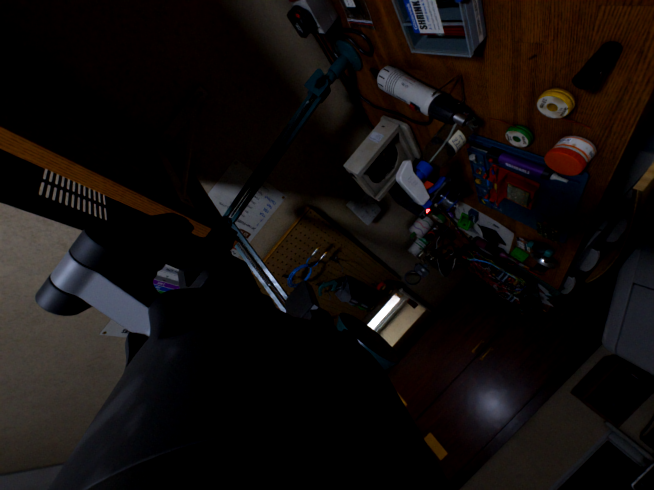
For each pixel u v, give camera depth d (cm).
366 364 6.0
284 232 96.8
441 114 45.4
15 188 33.1
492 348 213.4
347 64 62.3
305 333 5.9
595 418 186.1
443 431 210.5
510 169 55.2
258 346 5.2
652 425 172.1
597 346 184.0
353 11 48.5
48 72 46.8
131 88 54.0
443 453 205.4
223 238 14.8
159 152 58.8
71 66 48.0
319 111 79.5
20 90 35.5
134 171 40.6
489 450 192.7
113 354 84.3
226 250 13.4
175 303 7.7
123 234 8.4
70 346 75.1
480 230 98.7
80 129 39.2
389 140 71.4
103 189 33.1
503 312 219.1
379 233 130.7
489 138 52.4
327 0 50.8
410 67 51.4
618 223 93.8
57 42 45.6
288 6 61.4
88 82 50.2
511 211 69.6
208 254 12.3
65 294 7.4
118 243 7.9
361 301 130.9
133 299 7.7
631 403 156.9
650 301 60.7
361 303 131.6
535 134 43.4
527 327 207.6
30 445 84.8
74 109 44.4
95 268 7.5
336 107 81.9
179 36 53.9
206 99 62.2
